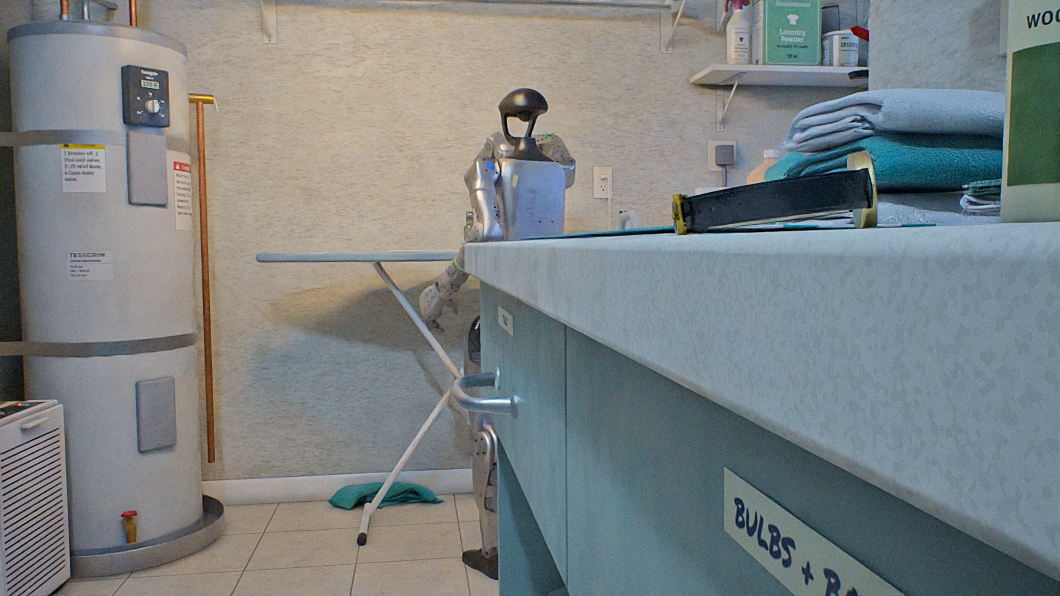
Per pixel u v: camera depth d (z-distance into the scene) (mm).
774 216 252
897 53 1125
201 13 2780
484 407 629
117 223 2285
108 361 2291
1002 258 83
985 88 954
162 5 2761
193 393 2522
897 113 755
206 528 2466
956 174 764
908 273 99
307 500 2913
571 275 310
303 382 2899
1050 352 77
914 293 98
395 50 2878
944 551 120
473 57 2917
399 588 2162
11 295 2527
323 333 2899
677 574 244
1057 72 413
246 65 2810
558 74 2964
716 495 211
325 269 2887
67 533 2195
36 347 2293
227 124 2813
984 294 86
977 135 811
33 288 2285
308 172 2860
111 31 2253
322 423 2917
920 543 126
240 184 2830
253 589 2164
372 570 2283
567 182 2310
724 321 158
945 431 92
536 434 526
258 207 2843
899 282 101
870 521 139
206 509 2782
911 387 99
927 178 765
